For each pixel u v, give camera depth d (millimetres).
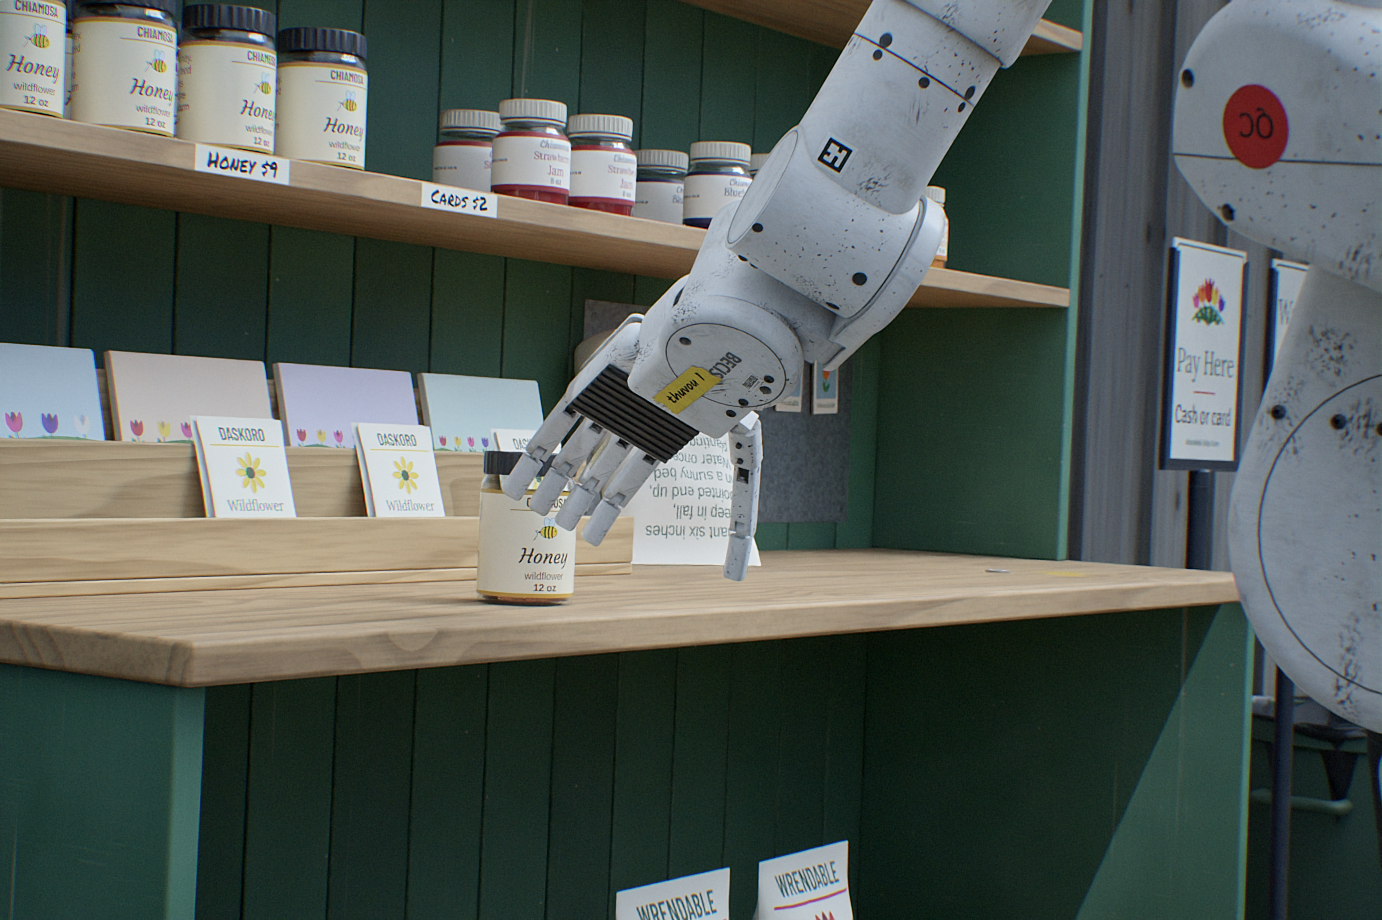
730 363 1300
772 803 2576
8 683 1341
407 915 2102
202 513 1669
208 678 1250
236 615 1413
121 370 1666
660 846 2409
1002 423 2625
